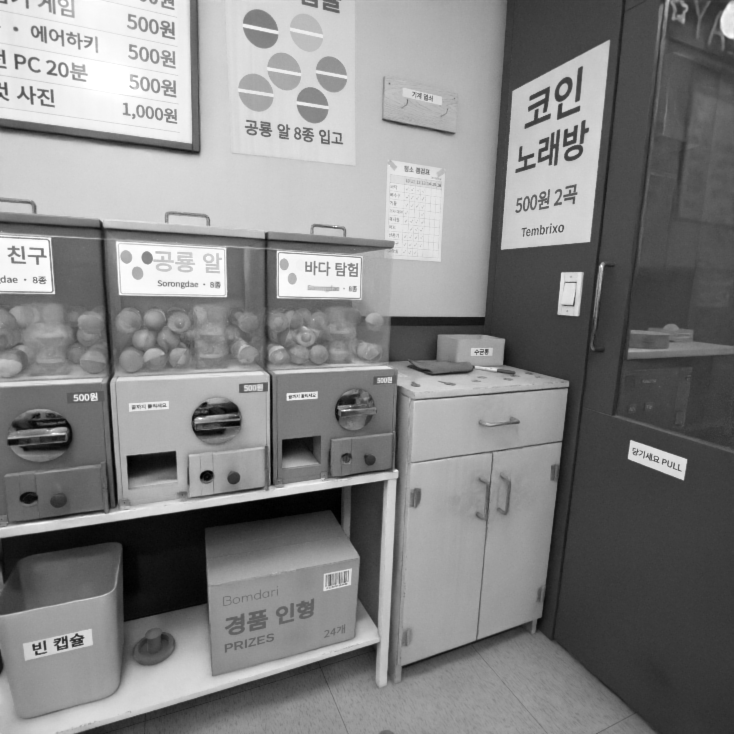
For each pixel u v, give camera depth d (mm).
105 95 1077
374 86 1344
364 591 1404
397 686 1222
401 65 1367
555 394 1262
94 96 1069
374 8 1306
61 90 1041
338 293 1048
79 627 926
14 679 897
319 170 1321
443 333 1585
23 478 797
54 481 818
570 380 1297
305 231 1335
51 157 1062
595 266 1208
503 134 1506
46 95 1032
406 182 1436
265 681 1224
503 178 1516
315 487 1032
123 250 860
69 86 1046
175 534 1327
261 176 1260
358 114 1339
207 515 1356
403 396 1123
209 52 1157
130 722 1090
